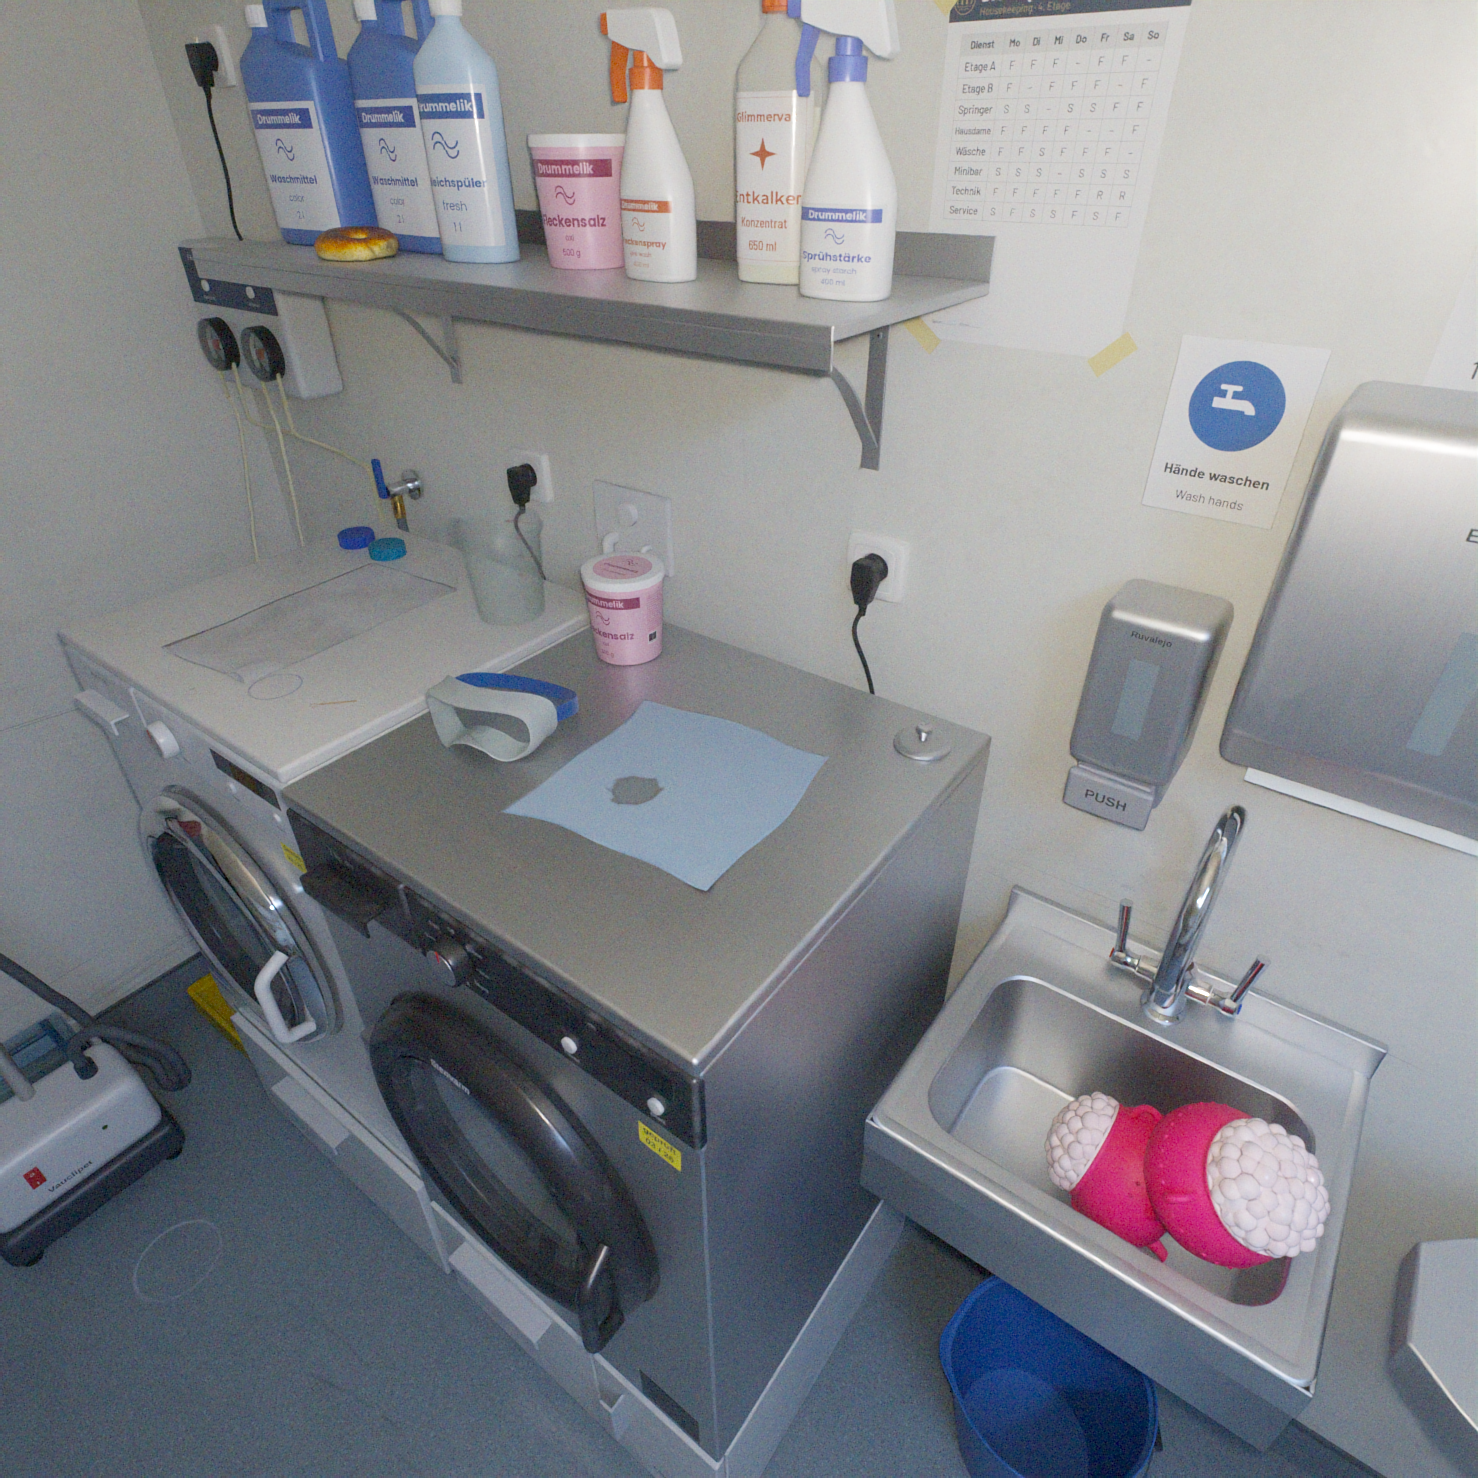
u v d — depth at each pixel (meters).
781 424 1.125
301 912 1.234
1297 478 0.820
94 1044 1.914
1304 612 0.746
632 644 1.209
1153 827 1.068
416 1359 1.550
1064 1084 1.190
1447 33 0.643
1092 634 1.005
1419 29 0.650
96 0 1.468
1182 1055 1.065
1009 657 1.081
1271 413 0.807
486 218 1.012
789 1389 1.364
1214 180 0.759
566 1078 0.879
